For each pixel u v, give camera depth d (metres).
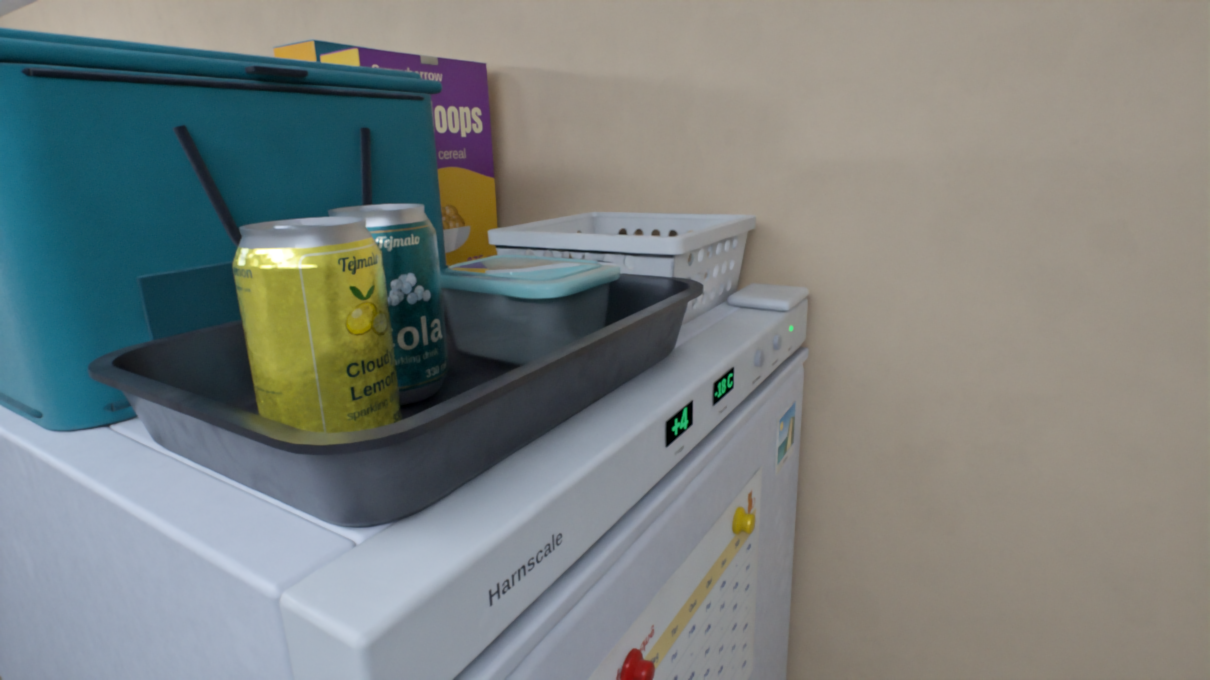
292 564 0.243
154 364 0.366
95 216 0.362
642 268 0.523
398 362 0.372
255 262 0.273
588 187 0.774
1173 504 0.533
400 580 0.231
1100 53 0.492
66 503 0.343
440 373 0.394
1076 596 0.589
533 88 0.784
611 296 0.523
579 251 0.552
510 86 0.802
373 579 0.233
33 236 0.345
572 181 0.785
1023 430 0.581
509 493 0.288
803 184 0.635
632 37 0.698
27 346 0.359
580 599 0.320
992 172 0.547
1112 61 0.489
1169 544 0.541
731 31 0.639
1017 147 0.534
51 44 0.339
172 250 0.398
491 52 0.806
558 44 0.750
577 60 0.741
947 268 0.583
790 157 0.636
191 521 0.276
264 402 0.293
